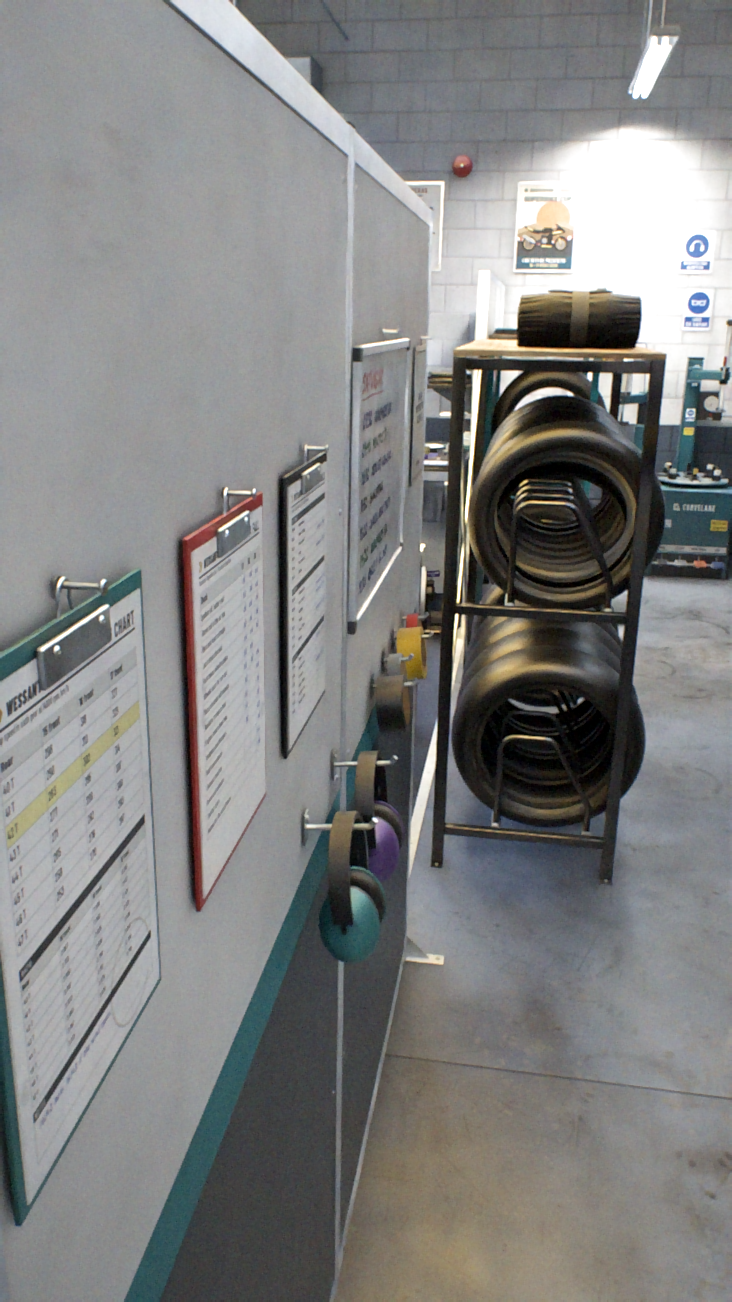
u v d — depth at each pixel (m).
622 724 3.229
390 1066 2.541
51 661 0.543
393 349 1.767
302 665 1.211
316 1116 1.597
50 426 0.557
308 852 1.385
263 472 1.015
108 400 0.632
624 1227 2.101
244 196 0.889
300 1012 1.405
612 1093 2.465
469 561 4.623
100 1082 0.668
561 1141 2.318
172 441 0.750
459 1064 2.557
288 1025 1.327
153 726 0.750
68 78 0.551
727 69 7.167
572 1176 2.224
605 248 7.637
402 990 2.829
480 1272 1.997
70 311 0.572
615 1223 2.110
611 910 3.228
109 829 0.651
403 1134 2.331
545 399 4.162
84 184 0.579
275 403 1.044
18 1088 0.548
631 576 3.085
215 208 0.813
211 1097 0.977
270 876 1.165
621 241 7.605
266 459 1.023
